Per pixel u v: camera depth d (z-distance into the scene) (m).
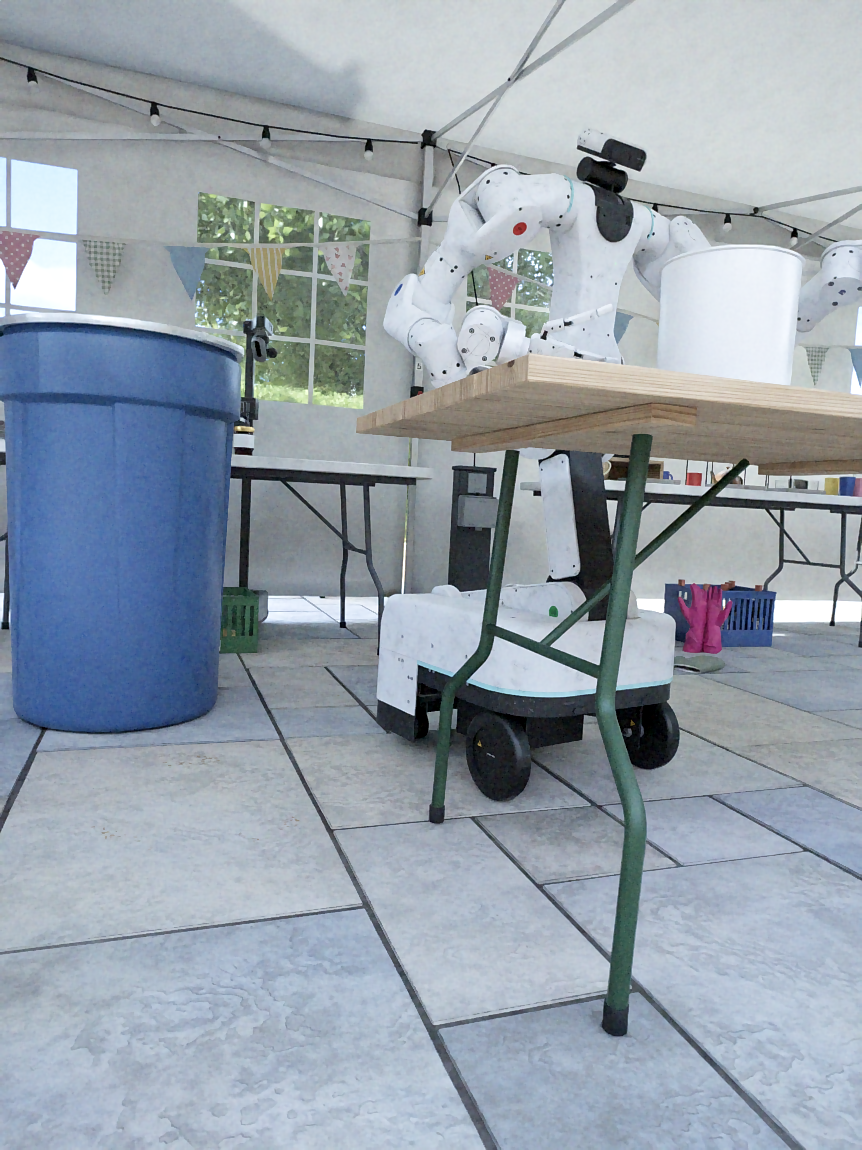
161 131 3.524
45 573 1.890
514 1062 0.854
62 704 1.904
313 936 1.083
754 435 1.129
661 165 4.178
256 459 2.856
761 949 1.106
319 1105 0.780
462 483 3.706
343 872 1.275
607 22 3.289
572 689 1.580
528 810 1.586
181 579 1.982
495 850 1.384
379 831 1.440
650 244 1.747
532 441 1.158
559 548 1.717
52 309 3.457
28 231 3.328
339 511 3.955
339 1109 0.776
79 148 3.432
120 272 3.521
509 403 0.923
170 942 1.051
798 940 1.135
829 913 1.218
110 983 0.957
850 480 3.864
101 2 3.090
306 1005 0.933
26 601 1.925
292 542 3.898
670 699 2.615
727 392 0.840
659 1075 0.846
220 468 2.106
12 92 3.326
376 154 3.845
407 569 4.039
